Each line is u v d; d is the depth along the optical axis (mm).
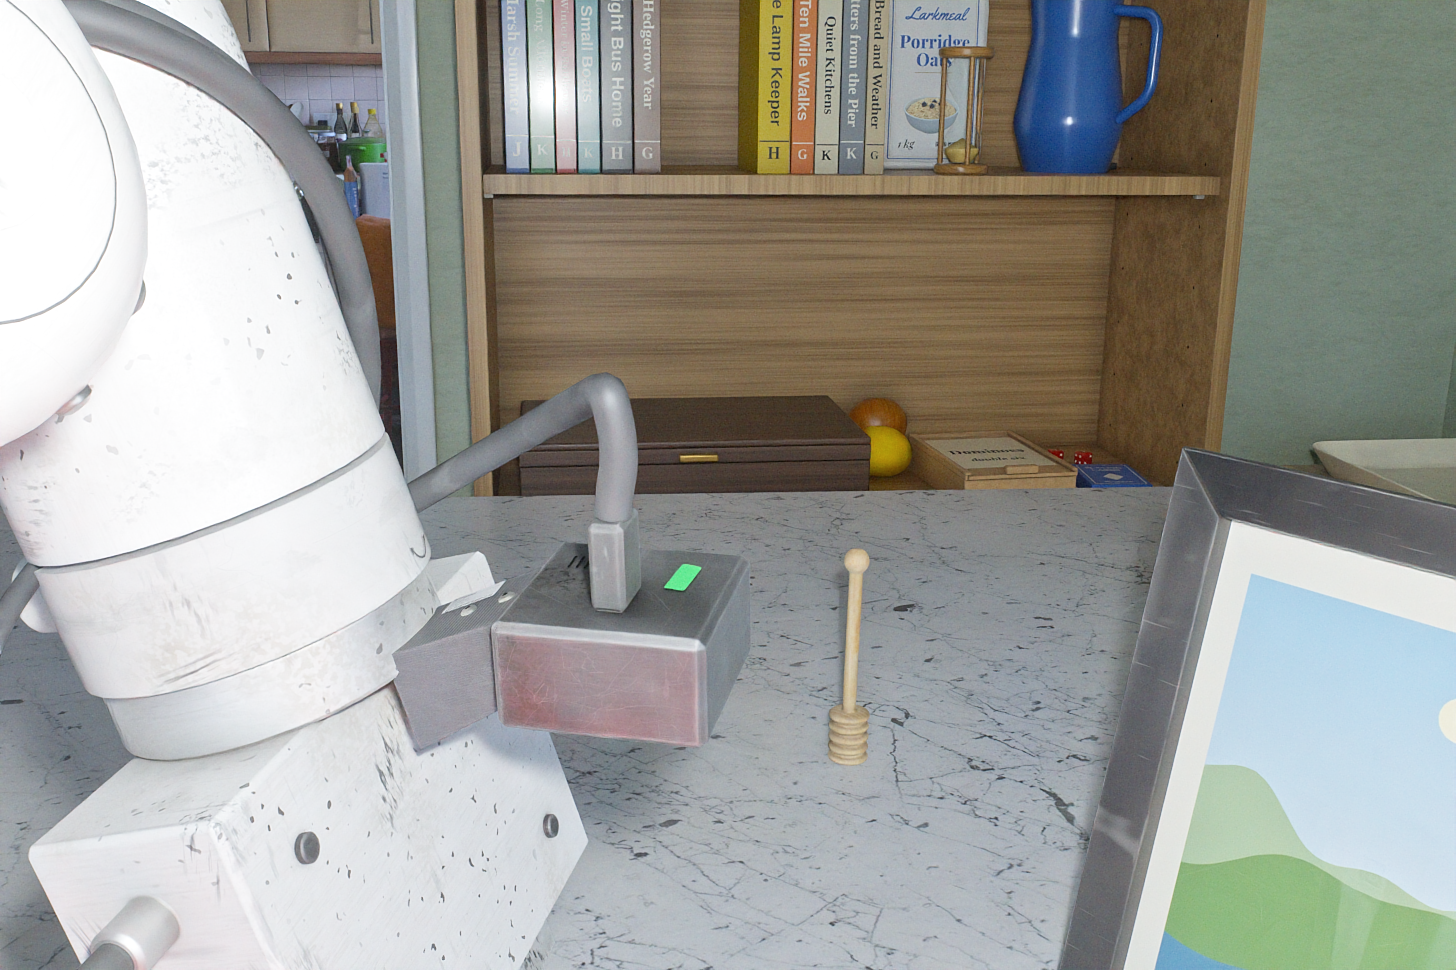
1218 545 457
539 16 1349
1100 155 1483
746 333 1684
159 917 250
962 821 646
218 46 262
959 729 743
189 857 248
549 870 355
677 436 1442
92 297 184
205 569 260
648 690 262
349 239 289
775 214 1652
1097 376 1754
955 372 1730
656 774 689
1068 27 1451
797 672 816
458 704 284
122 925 246
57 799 659
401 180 1598
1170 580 466
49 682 793
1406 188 1769
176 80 251
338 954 269
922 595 949
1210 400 1470
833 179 1383
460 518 1118
